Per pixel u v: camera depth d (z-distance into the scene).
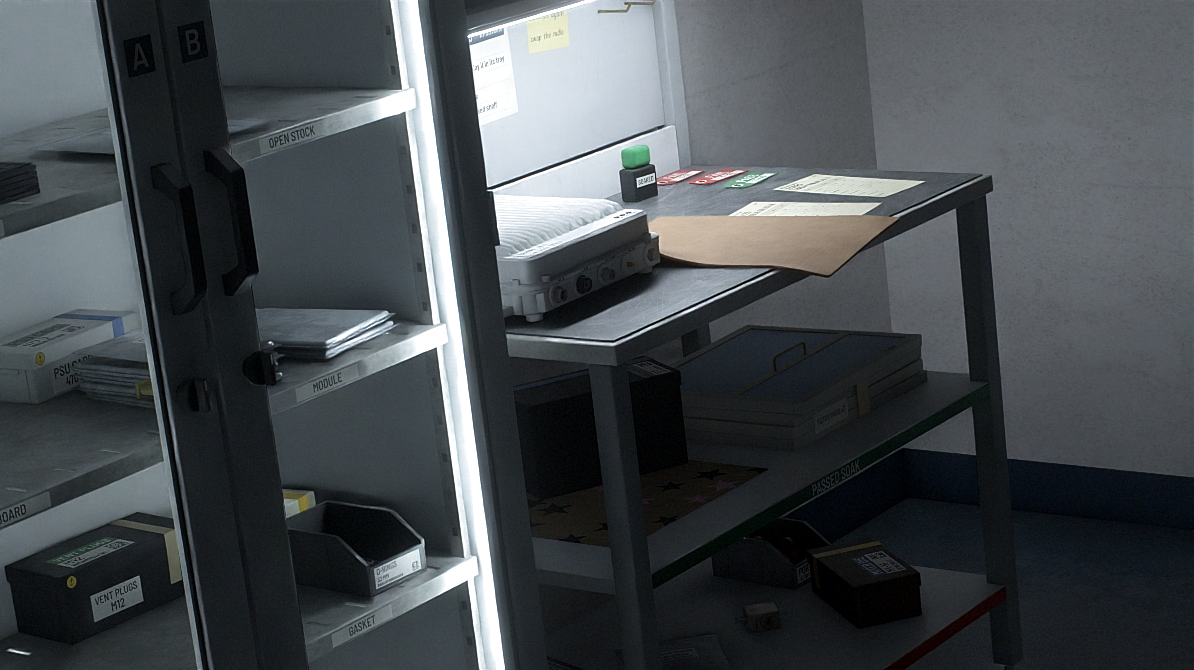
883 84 5.132
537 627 3.569
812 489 3.883
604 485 3.552
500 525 3.504
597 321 3.594
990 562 4.351
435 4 3.341
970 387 4.247
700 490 3.903
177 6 3.000
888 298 5.252
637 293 3.716
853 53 5.100
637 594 3.571
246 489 3.132
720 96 4.773
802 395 4.056
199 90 3.034
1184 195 4.825
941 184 4.158
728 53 4.784
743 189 4.286
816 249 3.831
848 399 4.137
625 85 4.408
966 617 4.251
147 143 2.978
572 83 4.300
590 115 4.341
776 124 4.915
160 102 2.990
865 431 4.089
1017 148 4.999
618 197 4.335
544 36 4.237
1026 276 5.059
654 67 4.466
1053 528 5.084
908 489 5.340
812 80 4.997
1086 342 5.021
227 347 3.094
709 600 4.432
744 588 4.467
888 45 5.103
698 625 4.330
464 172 3.397
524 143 4.216
